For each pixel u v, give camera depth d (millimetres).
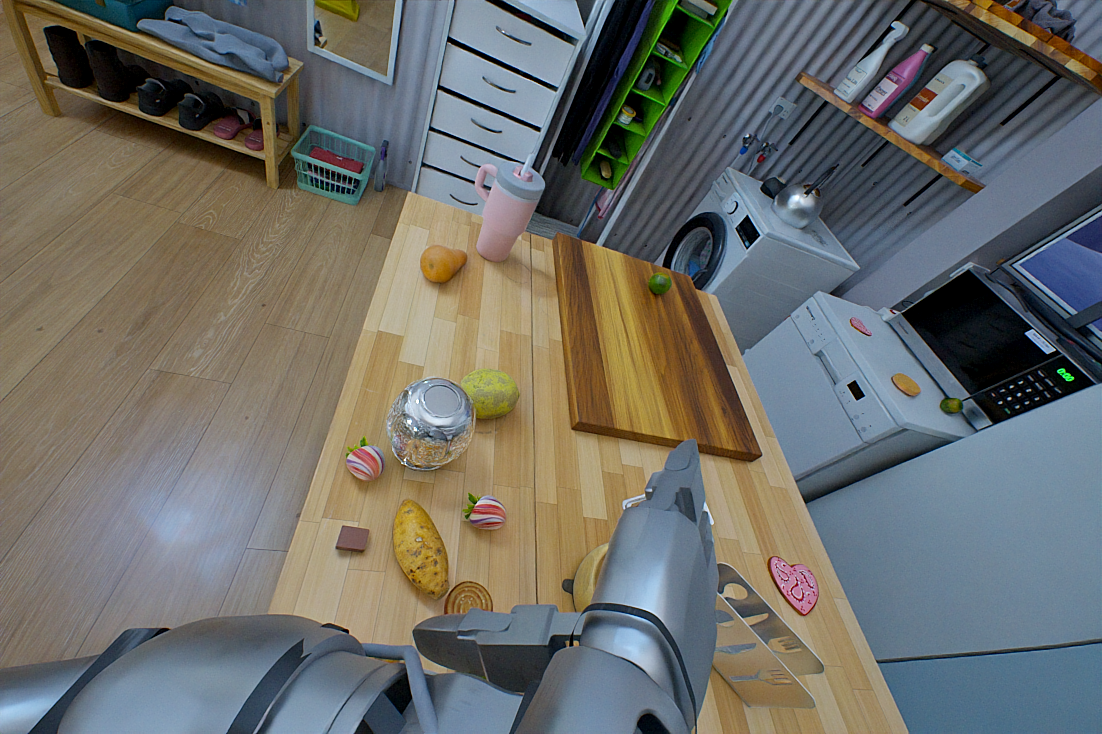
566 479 653
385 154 2268
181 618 1071
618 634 170
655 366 854
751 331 2372
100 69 1758
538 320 850
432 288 790
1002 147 1861
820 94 1939
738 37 1994
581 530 611
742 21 1945
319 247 1980
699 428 792
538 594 536
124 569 1087
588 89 1689
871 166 2371
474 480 595
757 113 2249
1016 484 1203
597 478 676
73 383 1288
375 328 686
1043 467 1166
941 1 1680
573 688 148
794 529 770
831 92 1945
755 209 2001
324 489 514
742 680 536
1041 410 1193
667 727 145
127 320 1455
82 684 191
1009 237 1633
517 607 219
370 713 156
